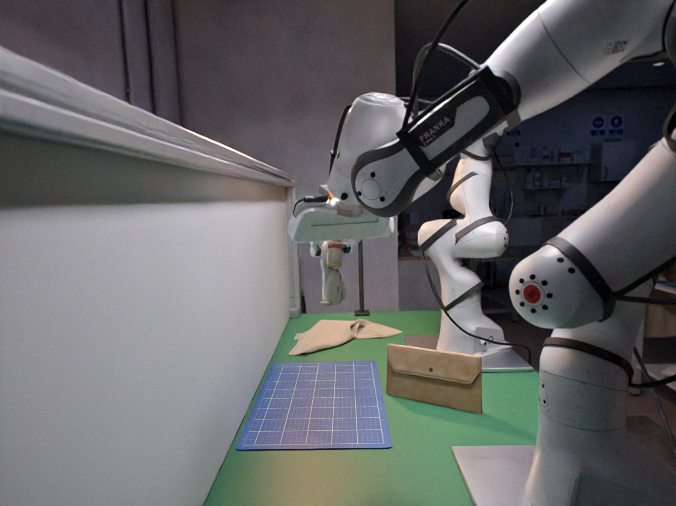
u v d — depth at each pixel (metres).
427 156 0.567
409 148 0.568
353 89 2.815
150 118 0.449
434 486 0.717
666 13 0.448
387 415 0.956
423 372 1.000
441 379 0.980
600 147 5.783
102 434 0.417
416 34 3.732
